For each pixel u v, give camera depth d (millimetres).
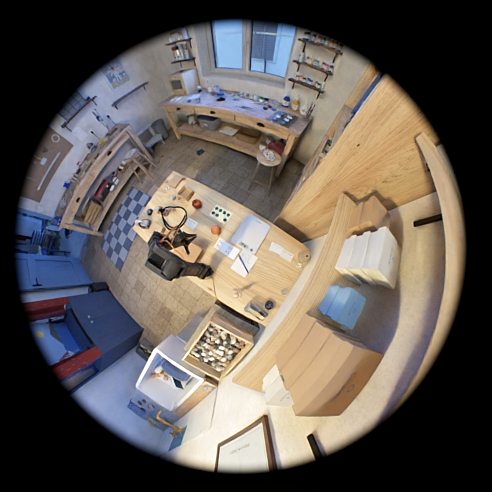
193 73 804
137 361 1090
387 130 108
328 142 672
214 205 817
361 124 141
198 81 962
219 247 776
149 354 1252
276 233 791
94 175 986
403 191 173
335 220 307
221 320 707
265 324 711
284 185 1715
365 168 226
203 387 558
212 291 741
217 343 646
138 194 1706
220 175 1735
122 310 1343
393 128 95
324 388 93
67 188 828
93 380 444
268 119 904
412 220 161
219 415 316
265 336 635
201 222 800
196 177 1734
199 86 971
